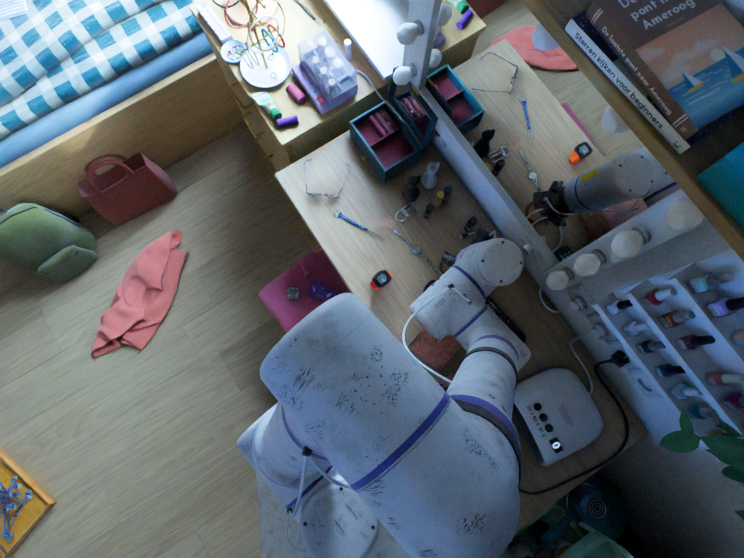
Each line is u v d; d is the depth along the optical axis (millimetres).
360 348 431
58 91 1629
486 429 479
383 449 407
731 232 506
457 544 395
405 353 461
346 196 1385
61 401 1989
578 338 1228
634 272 933
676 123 499
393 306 1314
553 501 1204
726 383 819
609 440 1236
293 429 505
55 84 1634
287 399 442
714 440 645
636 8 515
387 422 411
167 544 1869
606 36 523
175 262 2057
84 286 2096
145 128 1914
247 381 2005
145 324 2023
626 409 1253
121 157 1891
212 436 1957
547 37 655
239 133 2255
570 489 1210
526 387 1198
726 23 510
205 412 1978
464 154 1195
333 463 443
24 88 1613
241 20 1440
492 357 762
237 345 2038
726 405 841
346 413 415
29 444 1952
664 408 1120
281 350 431
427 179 1348
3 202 1821
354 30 1368
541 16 571
